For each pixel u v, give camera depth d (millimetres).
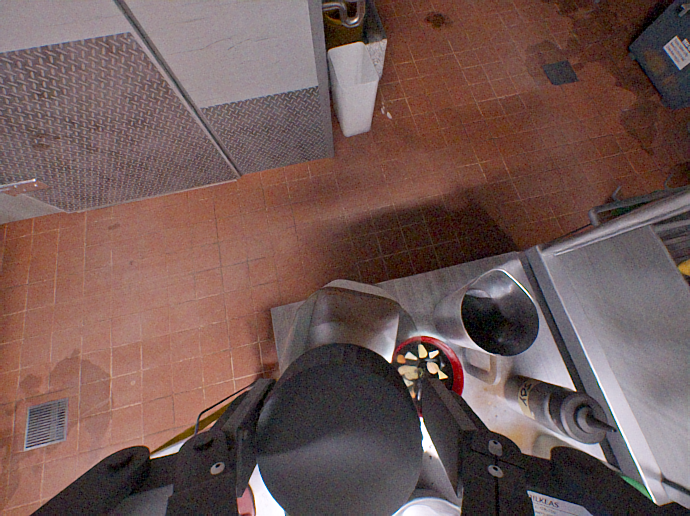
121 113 1027
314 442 86
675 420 384
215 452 68
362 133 1676
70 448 1221
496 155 1624
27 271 1447
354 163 1617
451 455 83
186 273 1439
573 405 346
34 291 1417
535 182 1572
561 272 507
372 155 1632
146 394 1279
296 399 86
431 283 524
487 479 59
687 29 1541
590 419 330
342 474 85
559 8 1955
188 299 1400
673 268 346
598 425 320
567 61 1820
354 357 90
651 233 360
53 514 52
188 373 1302
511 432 453
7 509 1163
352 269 1438
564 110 1710
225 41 904
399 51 1857
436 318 483
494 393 469
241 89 1080
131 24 786
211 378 1296
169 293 1409
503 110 1716
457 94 1752
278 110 1215
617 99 1730
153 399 1274
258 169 1578
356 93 1362
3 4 687
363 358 94
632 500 55
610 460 477
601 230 397
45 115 970
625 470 445
